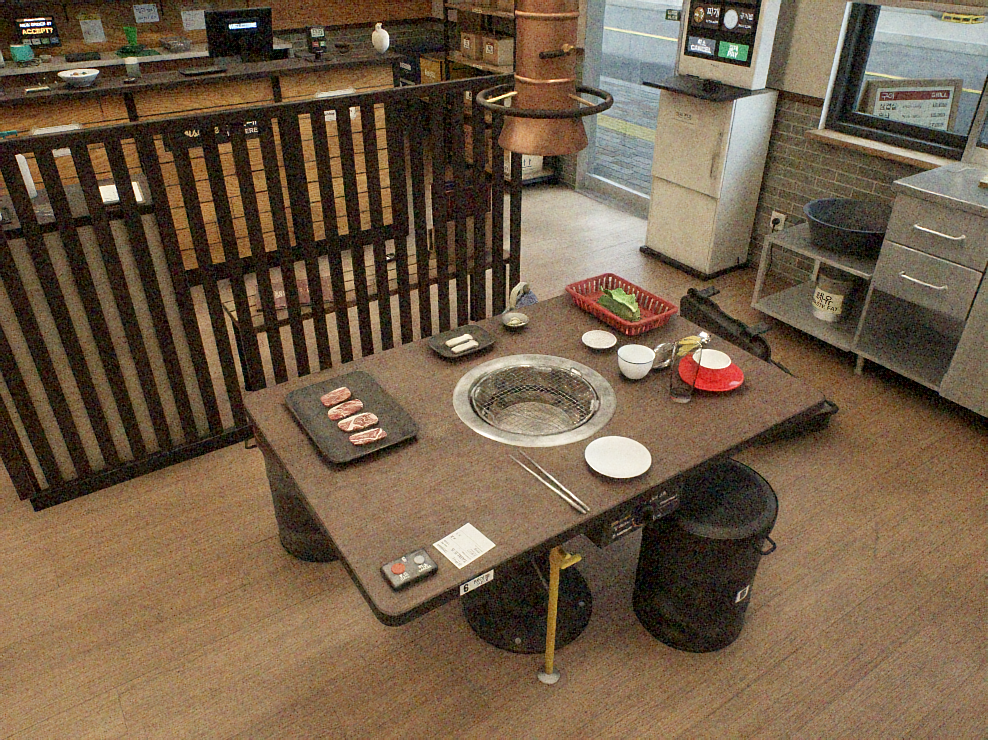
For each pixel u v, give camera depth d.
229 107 3.668
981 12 2.839
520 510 1.452
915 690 1.911
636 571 2.109
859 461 2.699
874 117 3.455
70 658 2.003
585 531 1.442
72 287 2.272
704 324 2.776
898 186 2.757
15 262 2.156
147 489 2.584
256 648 2.028
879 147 3.328
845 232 3.073
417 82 5.963
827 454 2.733
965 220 2.608
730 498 1.872
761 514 1.828
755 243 4.111
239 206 3.913
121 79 3.458
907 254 2.819
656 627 2.030
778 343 3.428
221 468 2.679
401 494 1.493
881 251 2.925
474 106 2.736
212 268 2.457
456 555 1.350
